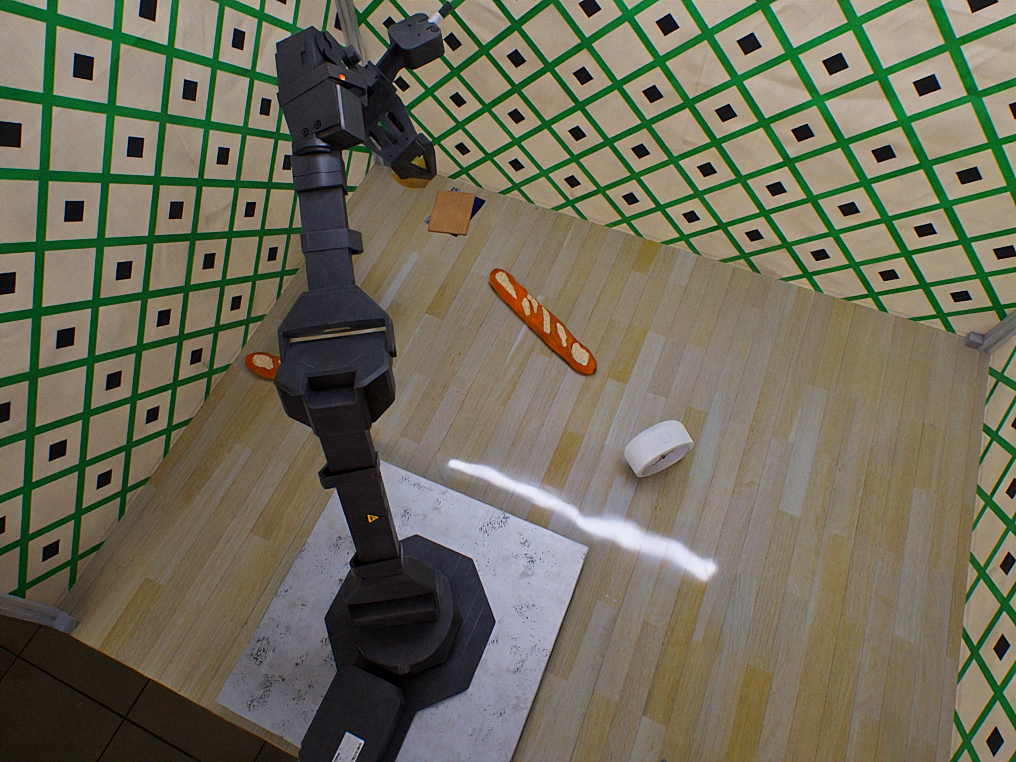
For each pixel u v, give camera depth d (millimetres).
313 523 947
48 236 699
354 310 607
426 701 810
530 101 1033
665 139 988
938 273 988
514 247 1177
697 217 1089
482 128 1121
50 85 646
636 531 930
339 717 764
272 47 913
